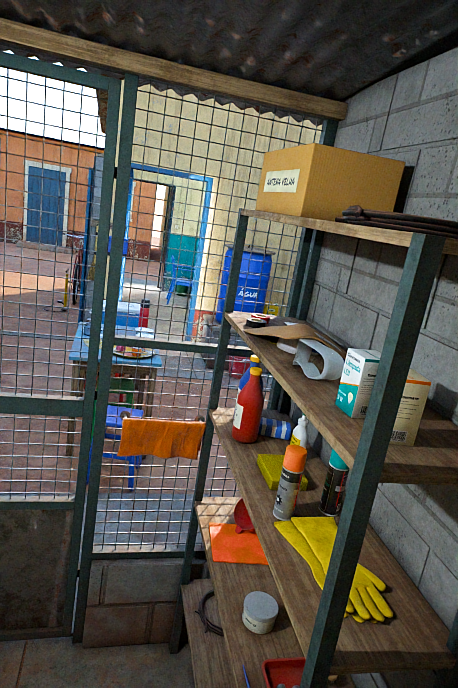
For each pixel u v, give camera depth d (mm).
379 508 1194
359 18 1068
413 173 1185
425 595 1013
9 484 2982
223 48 1328
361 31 1104
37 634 1981
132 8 1193
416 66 1220
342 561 755
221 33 1245
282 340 1295
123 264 5877
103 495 3003
